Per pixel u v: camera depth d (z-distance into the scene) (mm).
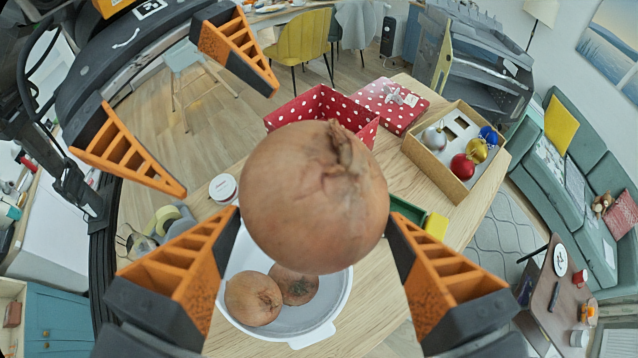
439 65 881
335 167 78
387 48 2045
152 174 81
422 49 1059
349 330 292
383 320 297
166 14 71
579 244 702
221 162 1537
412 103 517
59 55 572
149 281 56
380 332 286
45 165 141
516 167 1202
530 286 781
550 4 430
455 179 367
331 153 83
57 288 468
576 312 376
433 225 312
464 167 362
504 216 1235
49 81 604
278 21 1510
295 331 241
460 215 387
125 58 65
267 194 80
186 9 80
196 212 402
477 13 816
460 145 448
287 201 78
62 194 198
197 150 1613
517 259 1048
